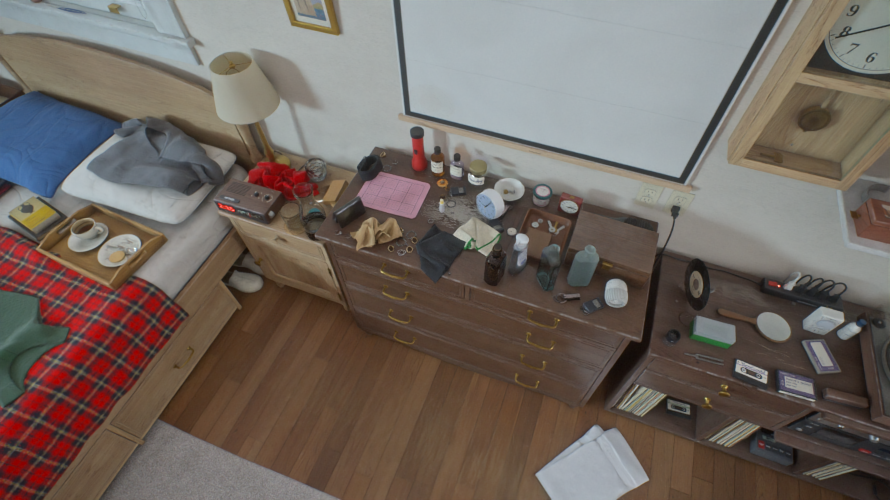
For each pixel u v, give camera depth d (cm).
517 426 209.3
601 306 147.3
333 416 211.6
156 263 191.1
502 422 210.3
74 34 206.7
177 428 208.2
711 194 154.8
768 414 160.0
